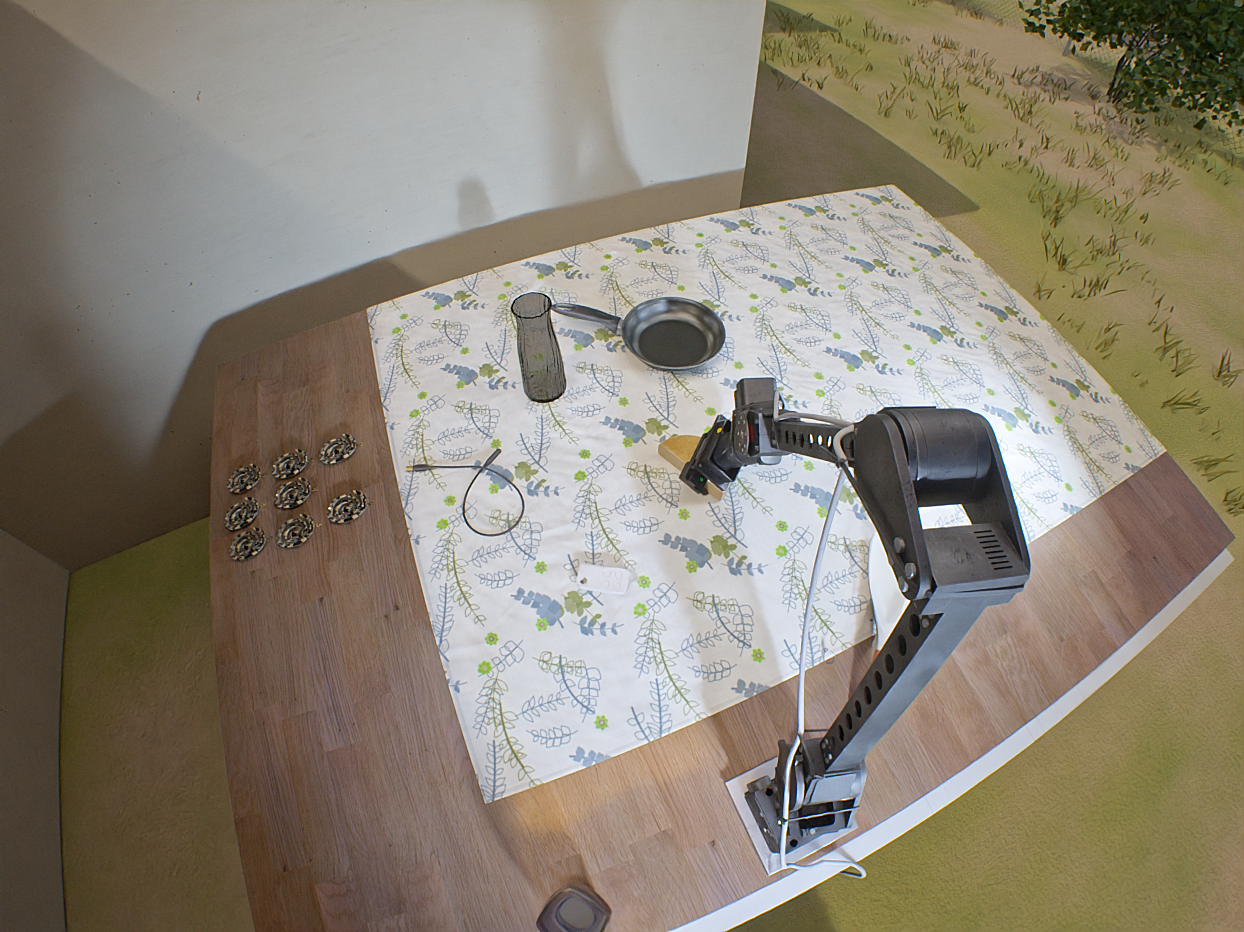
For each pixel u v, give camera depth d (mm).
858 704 479
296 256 1353
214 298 1325
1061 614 810
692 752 734
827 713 754
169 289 1240
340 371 1129
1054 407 1049
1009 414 1039
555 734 750
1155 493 929
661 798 701
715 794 702
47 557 1676
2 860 1032
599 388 1080
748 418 768
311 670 795
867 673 436
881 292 1235
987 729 722
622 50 1255
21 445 1314
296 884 625
